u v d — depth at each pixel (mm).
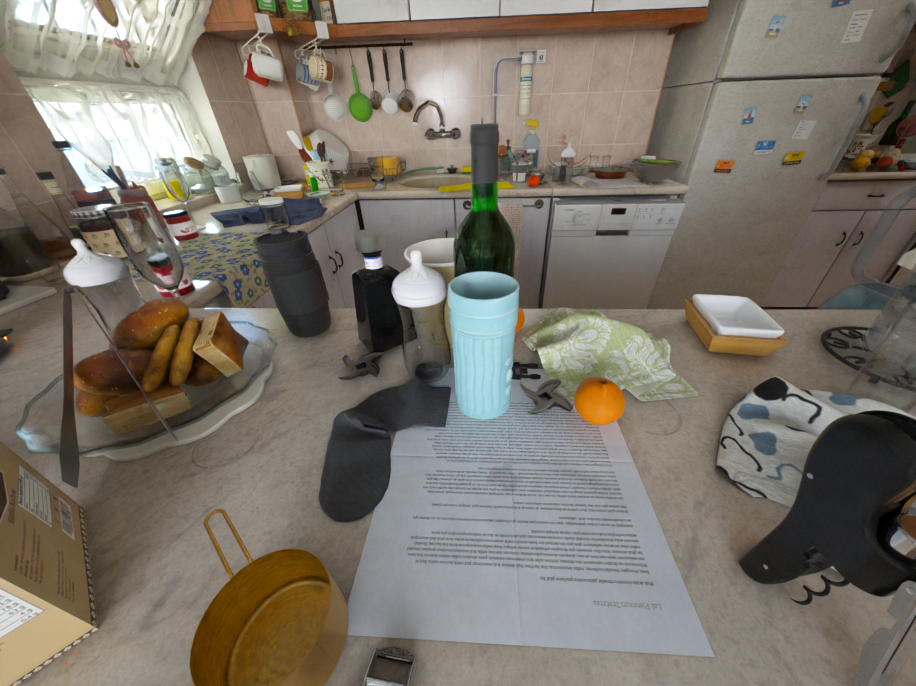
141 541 309
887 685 208
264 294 1016
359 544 302
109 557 299
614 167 2091
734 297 566
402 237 1824
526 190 1632
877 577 193
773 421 390
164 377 407
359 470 362
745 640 242
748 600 261
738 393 447
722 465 351
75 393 481
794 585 268
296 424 422
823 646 238
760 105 1581
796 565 234
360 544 302
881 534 193
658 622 251
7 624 214
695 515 316
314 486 351
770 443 374
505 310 334
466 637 246
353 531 312
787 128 1625
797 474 340
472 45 1799
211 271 850
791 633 244
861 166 1767
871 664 205
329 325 604
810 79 1522
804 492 222
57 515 288
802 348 525
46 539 257
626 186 1608
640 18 1473
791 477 339
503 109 1952
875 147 1976
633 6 1453
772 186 1770
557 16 1483
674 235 1937
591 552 291
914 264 614
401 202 1721
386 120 2011
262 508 332
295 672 196
